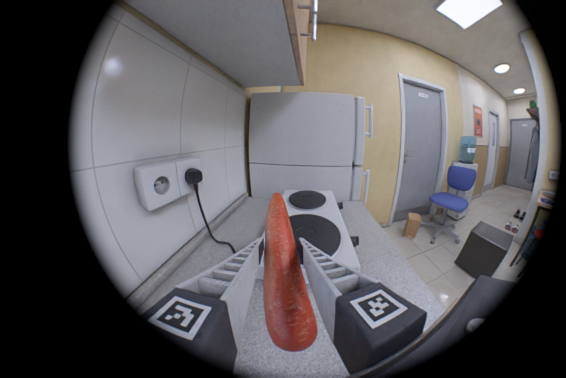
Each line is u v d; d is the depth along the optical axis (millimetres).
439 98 1402
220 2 119
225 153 434
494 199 1154
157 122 161
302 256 81
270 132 596
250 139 594
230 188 457
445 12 595
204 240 247
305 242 94
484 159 1442
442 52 1238
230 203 444
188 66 218
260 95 585
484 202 1227
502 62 660
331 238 255
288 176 609
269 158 602
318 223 315
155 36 102
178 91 206
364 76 1302
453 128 1372
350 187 633
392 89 1318
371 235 339
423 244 945
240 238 298
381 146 1347
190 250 187
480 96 1370
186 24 135
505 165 1519
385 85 1313
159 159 168
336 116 600
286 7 161
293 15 182
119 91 69
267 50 292
